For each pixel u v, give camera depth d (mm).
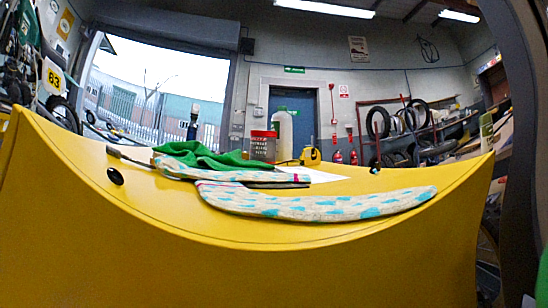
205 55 3191
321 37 4144
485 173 60
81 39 2496
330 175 255
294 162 400
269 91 3361
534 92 69
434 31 5208
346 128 3010
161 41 3125
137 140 4848
